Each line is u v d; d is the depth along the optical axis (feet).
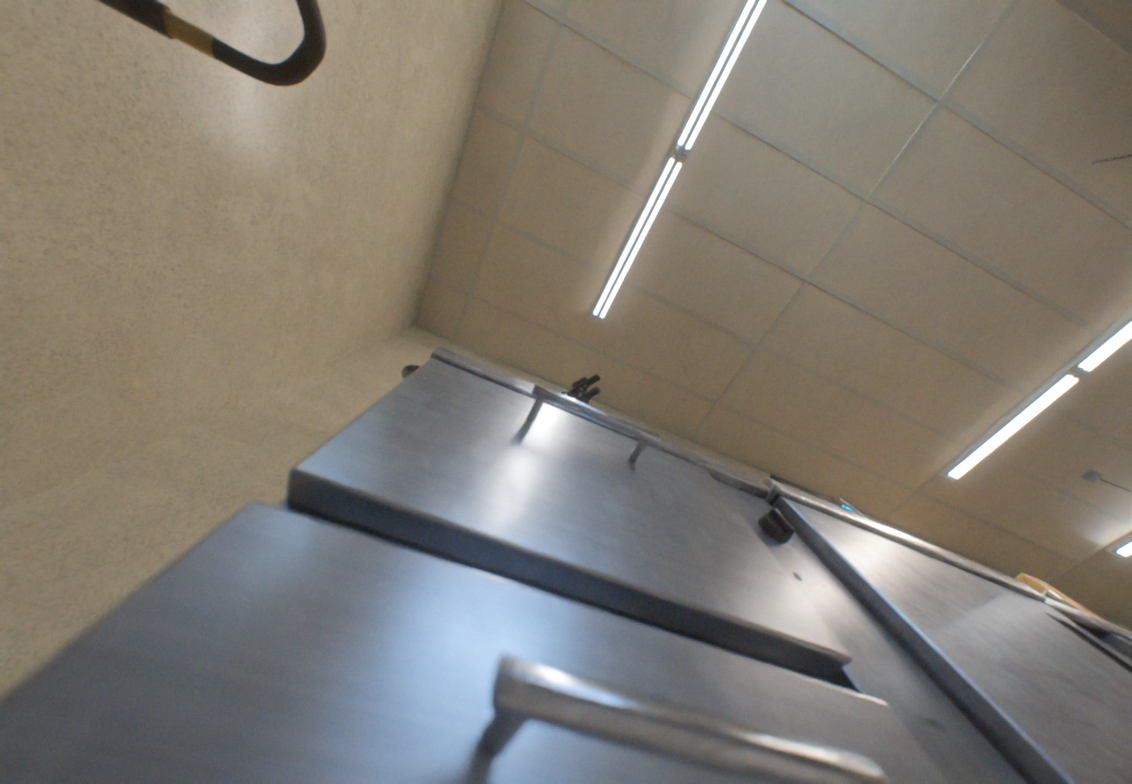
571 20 5.738
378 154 4.090
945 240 6.925
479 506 0.769
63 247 1.795
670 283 7.485
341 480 0.673
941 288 7.331
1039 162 6.329
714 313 7.725
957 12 5.549
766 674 0.686
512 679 0.354
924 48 5.744
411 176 5.079
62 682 0.326
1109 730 1.016
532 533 0.763
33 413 1.948
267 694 0.375
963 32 5.645
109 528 2.122
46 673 0.326
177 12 1.858
